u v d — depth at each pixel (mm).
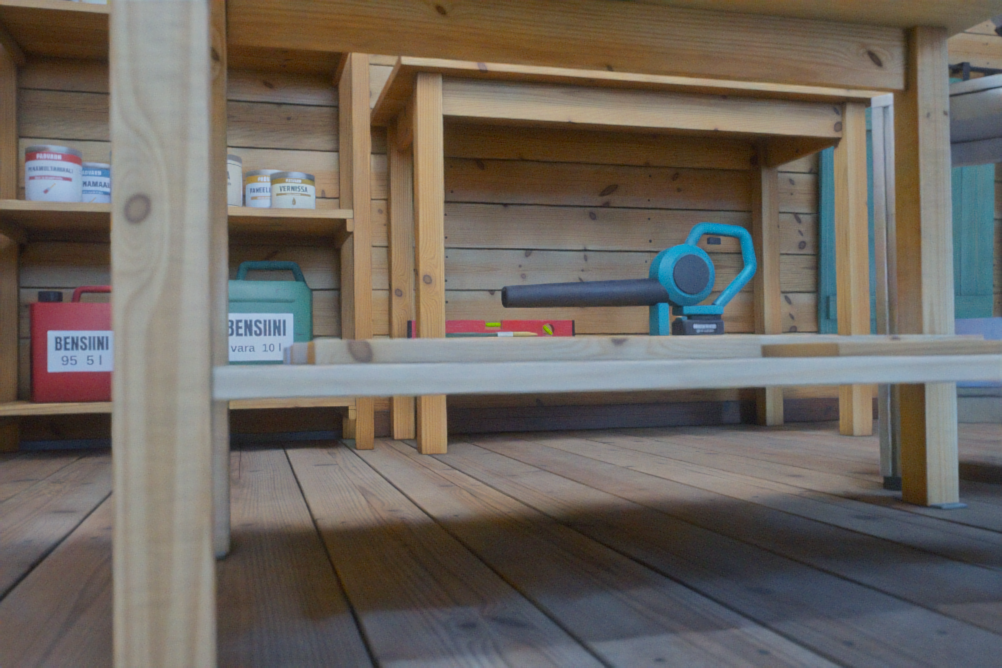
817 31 1174
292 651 635
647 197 2622
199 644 491
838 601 743
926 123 1197
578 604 744
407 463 1784
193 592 490
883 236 1343
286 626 695
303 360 737
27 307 2188
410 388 529
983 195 2880
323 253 2377
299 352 736
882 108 1346
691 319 2290
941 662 593
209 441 495
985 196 2882
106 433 2229
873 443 2041
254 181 2218
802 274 2751
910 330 1212
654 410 2599
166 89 493
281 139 2354
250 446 2198
